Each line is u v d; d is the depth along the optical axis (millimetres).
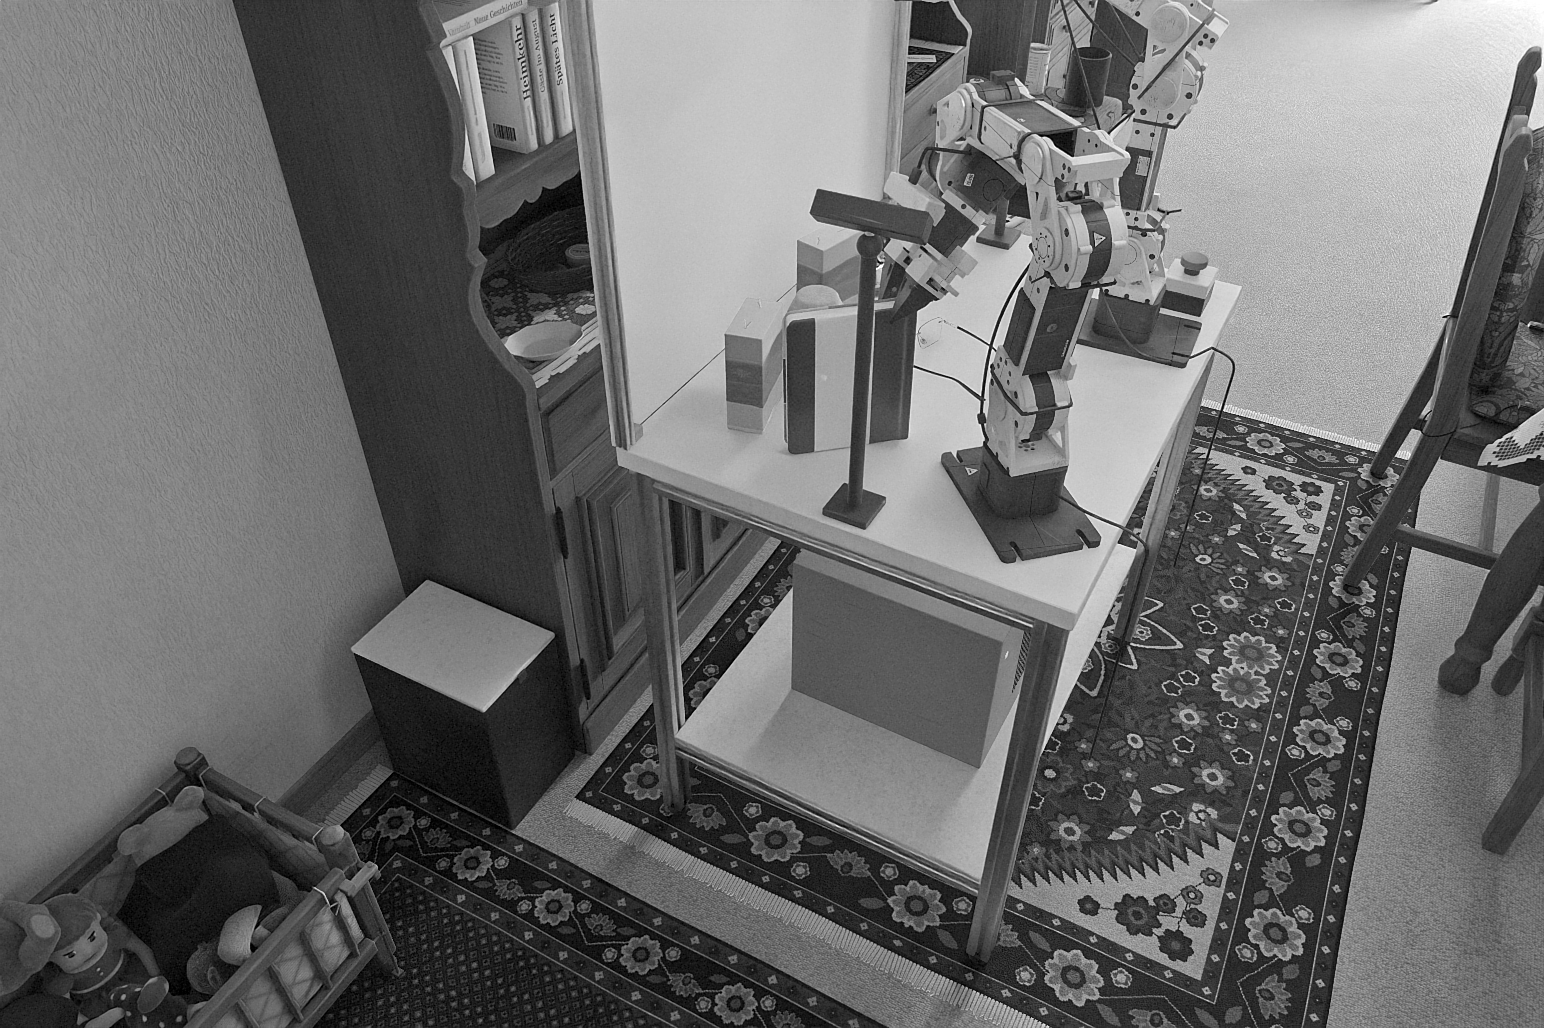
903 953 1845
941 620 1691
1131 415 1582
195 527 1661
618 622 2098
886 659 1804
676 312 1557
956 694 1768
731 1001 1785
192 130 1464
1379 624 2403
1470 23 5390
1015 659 1808
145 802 1651
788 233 1780
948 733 1831
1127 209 1600
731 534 2449
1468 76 4860
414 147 1449
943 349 1712
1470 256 2408
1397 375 3125
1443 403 2166
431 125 1413
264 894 1528
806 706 1945
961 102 1286
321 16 1397
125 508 1547
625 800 2070
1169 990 1798
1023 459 1365
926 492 1455
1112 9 1565
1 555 1412
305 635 1934
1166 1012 1771
